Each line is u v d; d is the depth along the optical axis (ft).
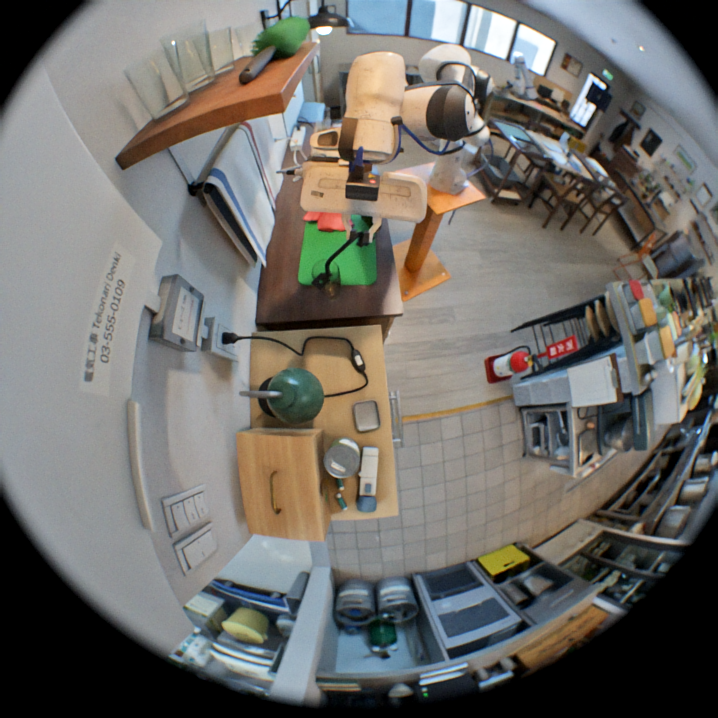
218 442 1.217
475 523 3.364
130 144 0.506
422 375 4.830
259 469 1.230
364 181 0.900
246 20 1.028
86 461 0.181
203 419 1.128
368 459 1.582
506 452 4.053
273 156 2.092
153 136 0.496
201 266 1.312
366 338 2.066
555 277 5.912
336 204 1.150
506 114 8.066
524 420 4.177
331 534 3.365
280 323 2.228
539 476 3.687
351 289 2.324
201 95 0.635
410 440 4.281
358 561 3.048
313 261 2.432
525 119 8.216
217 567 0.606
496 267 5.954
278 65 0.749
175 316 0.896
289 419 1.336
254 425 1.733
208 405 1.218
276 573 2.728
